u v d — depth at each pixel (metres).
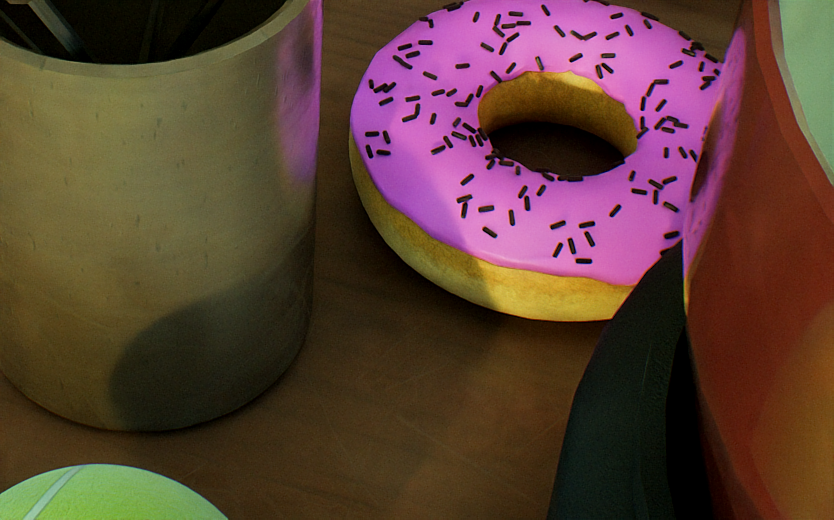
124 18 0.411
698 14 0.515
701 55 0.449
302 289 0.395
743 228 0.235
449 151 0.418
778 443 0.227
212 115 0.334
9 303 0.378
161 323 0.366
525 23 0.455
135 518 0.299
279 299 0.384
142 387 0.379
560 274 0.398
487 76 0.447
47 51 0.407
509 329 0.418
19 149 0.342
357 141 0.430
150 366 0.375
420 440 0.392
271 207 0.362
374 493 0.380
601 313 0.406
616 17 0.457
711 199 0.251
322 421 0.396
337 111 0.480
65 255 0.356
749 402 0.234
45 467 0.385
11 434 0.392
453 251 0.407
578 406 0.322
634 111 0.440
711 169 0.255
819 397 0.216
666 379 0.305
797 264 0.218
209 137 0.337
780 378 0.225
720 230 0.246
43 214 0.350
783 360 0.223
